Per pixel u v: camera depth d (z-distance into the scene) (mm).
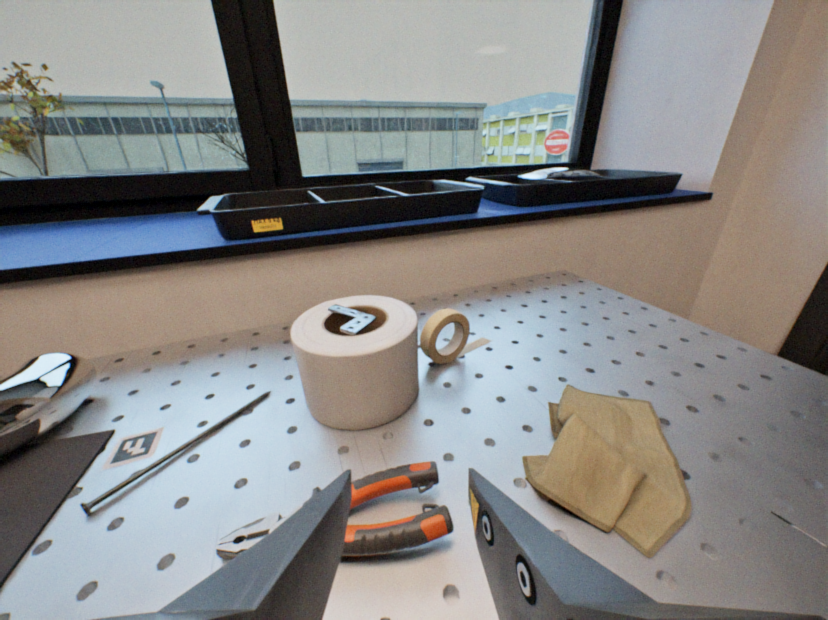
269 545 71
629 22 1118
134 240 623
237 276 612
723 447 345
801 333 957
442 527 256
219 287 608
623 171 1145
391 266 716
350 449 355
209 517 293
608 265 966
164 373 488
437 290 785
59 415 378
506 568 78
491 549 87
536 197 832
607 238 920
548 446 352
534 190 819
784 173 940
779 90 921
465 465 333
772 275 1003
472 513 103
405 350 370
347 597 238
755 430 364
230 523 287
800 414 385
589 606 52
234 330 649
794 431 361
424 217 731
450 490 310
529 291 725
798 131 901
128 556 266
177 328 610
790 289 971
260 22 815
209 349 545
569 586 59
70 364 406
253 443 366
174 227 725
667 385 434
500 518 81
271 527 269
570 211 814
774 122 941
